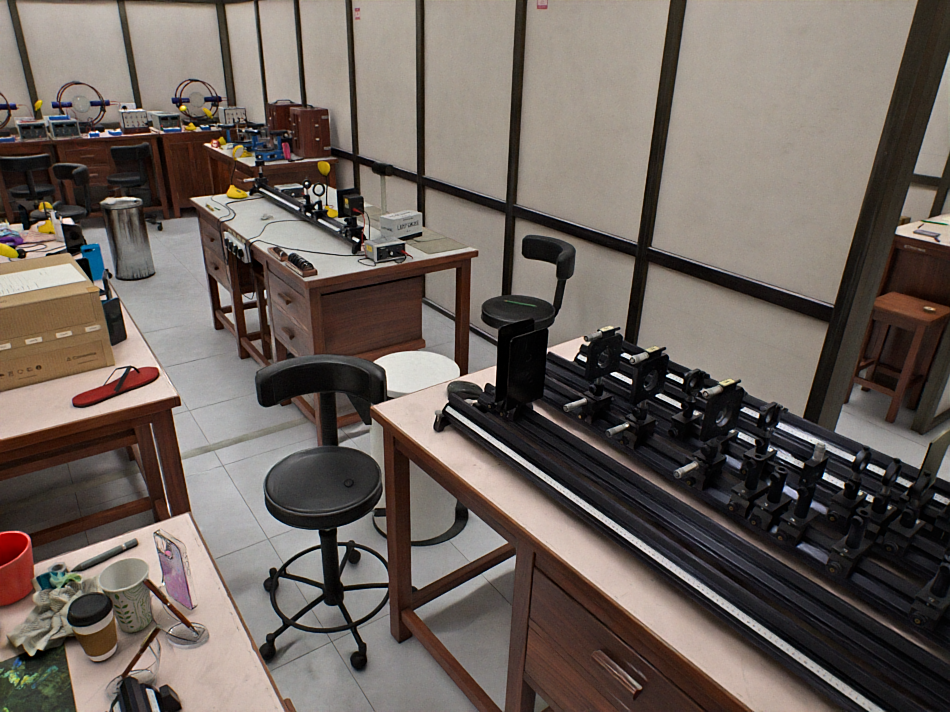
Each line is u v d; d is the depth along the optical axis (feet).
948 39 6.881
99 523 8.367
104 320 6.575
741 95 8.514
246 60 23.069
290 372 6.896
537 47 11.325
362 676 6.873
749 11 8.173
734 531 4.655
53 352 6.392
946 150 16.071
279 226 11.763
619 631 4.227
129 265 17.416
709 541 4.271
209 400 11.963
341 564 7.854
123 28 22.149
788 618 3.568
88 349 6.578
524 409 5.585
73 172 15.704
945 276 11.546
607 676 4.283
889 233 7.755
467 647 7.227
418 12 13.812
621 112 10.170
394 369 8.132
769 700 3.457
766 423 4.840
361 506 6.512
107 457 10.308
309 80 19.185
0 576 3.801
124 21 22.092
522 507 4.854
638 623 3.913
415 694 6.696
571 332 12.299
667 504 4.530
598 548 4.477
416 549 8.595
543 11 11.017
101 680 3.491
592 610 4.396
